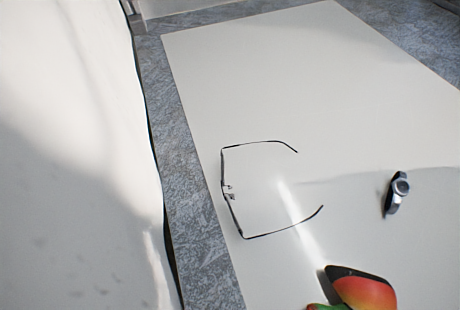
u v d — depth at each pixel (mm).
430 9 637
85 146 163
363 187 335
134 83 410
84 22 251
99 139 184
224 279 272
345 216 311
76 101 163
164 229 629
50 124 132
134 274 173
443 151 367
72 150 148
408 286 263
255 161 365
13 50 116
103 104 210
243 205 324
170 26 620
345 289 233
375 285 224
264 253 287
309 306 244
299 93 454
